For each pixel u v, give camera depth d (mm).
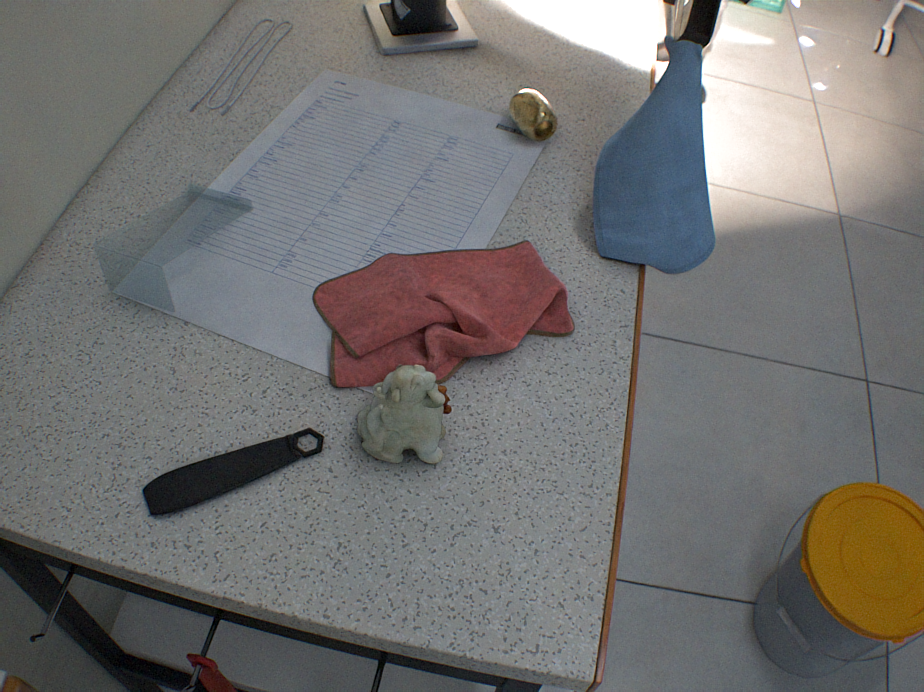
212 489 603
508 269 760
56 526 577
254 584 561
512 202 829
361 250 773
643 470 1564
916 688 1278
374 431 599
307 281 744
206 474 611
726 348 1771
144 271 744
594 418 666
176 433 636
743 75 2526
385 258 750
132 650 1013
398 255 761
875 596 1098
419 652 550
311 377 678
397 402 578
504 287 737
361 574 572
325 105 921
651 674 1308
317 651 1031
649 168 711
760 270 1936
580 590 571
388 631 546
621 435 657
